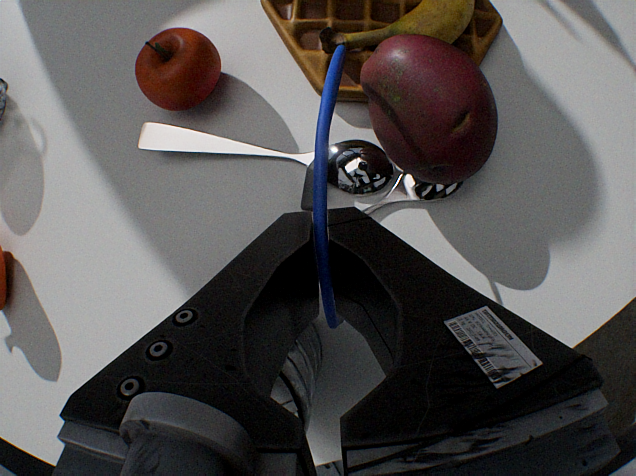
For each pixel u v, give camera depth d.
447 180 0.173
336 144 0.217
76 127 0.241
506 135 0.212
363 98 0.210
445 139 0.151
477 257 0.213
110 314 0.234
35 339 0.243
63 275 0.239
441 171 0.167
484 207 0.213
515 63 0.212
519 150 0.211
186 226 0.229
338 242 0.085
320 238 0.099
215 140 0.216
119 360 0.051
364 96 0.207
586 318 0.203
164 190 0.231
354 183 0.212
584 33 0.205
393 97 0.155
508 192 0.212
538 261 0.209
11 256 0.247
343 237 0.087
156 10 0.237
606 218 0.203
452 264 0.214
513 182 0.211
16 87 0.254
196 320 0.062
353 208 0.104
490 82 0.213
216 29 0.231
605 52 0.202
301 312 0.090
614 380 0.890
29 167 0.246
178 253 0.229
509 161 0.212
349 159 0.210
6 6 0.270
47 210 0.242
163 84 0.179
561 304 0.206
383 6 0.209
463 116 0.144
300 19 0.212
